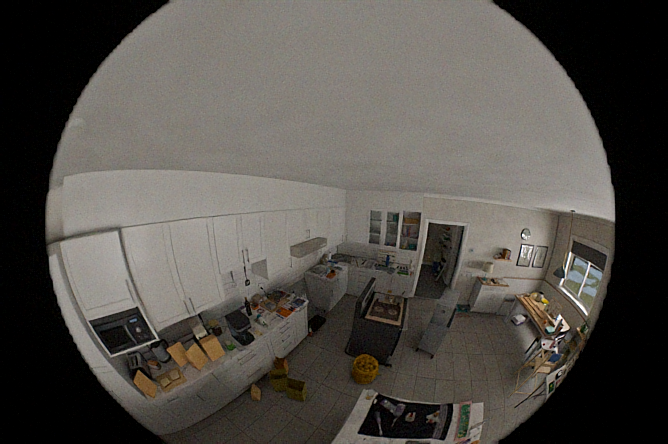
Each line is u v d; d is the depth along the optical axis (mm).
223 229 1353
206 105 266
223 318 1598
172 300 886
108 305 319
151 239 768
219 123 378
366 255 4118
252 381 1277
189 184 1018
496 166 559
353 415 625
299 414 989
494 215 2532
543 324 819
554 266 1475
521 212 2155
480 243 2756
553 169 274
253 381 1285
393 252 3742
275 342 1680
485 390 757
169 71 109
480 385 891
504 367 945
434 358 1722
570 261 955
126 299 469
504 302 2151
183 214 1006
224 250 1375
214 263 1273
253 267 2047
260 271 1979
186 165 821
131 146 306
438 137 444
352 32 117
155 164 632
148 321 582
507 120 206
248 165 1055
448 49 104
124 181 536
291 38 127
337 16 88
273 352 1640
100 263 333
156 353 629
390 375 1575
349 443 368
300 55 167
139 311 608
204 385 741
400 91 251
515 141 274
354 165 1077
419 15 61
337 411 1061
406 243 3459
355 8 71
